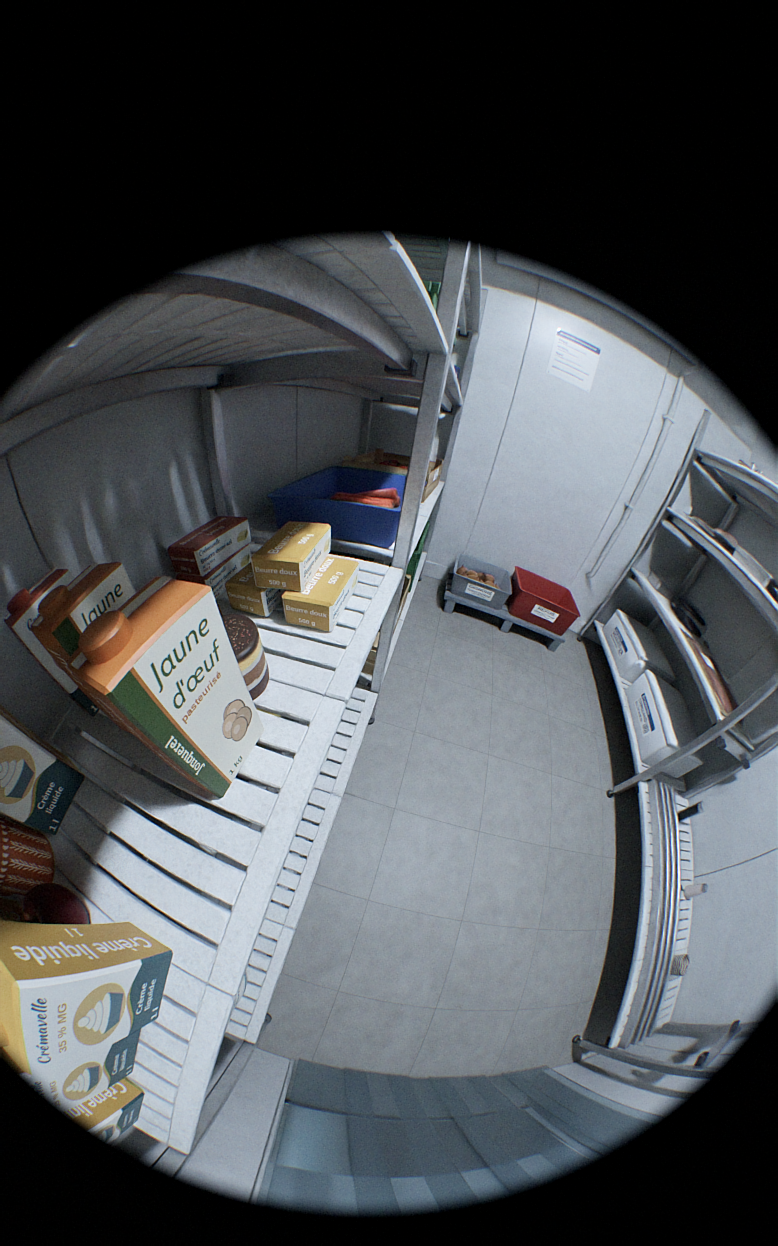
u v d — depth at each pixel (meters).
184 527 0.430
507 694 1.192
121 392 0.097
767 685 0.262
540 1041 0.467
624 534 0.928
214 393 0.243
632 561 0.964
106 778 0.254
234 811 0.261
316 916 0.707
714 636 0.700
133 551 0.343
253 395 0.349
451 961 0.657
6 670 0.182
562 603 1.356
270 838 0.252
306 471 0.741
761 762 0.387
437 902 0.753
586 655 1.445
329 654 0.376
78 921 0.144
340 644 0.390
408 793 0.927
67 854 0.198
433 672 1.208
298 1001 0.563
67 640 0.144
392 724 1.056
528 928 0.708
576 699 1.236
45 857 0.173
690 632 0.734
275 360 0.196
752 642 0.449
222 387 0.230
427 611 1.429
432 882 0.784
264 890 0.226
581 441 0.661
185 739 0.182
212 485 0.420
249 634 0.281
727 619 0.597
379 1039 0.512
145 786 0.259
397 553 0.490
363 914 0.722
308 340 0.142
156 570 0.416
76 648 0.155
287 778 0.284
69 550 0.222
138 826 0.236
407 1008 0.573
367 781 0.936
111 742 0.278
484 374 0.564
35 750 0.169
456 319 0.102
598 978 0.576
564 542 1.143
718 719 0.468
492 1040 0.496
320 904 0.726
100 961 0.096
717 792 0.607
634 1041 0.250
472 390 0.658
